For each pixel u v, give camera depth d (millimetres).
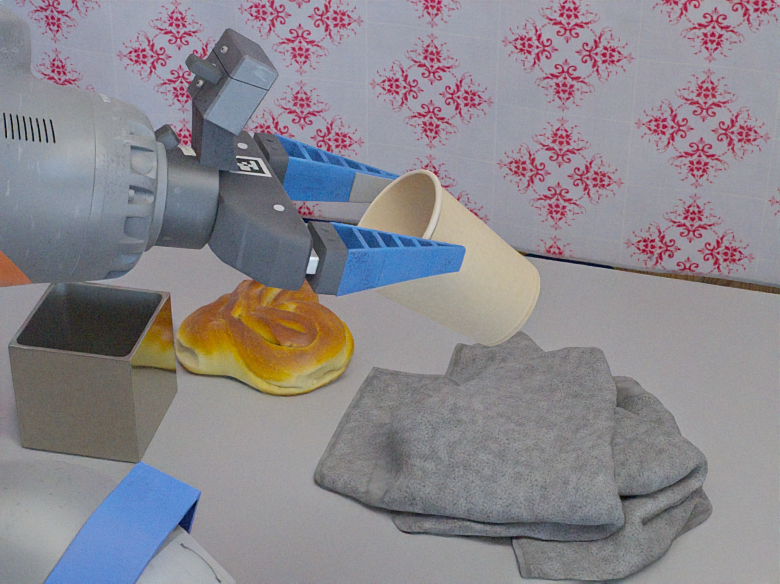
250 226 949
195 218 966
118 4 1692
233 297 1559
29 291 1652
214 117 948
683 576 1330
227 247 961
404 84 1663
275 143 1059
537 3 1571
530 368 1464
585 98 1606
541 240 1697
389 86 1668
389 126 1691
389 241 992
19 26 909
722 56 1555
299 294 1567
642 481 1327
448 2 1600
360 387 1520
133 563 492
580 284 1663
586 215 1669
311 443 1463
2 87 898
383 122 1690
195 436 1471
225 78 945
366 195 1072
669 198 1637
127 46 1715
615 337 1591
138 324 1482
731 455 1450
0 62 898
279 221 950
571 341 1585
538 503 1329
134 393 1403
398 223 1081
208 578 515
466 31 1609
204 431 1476
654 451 1360
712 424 1485
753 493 1410
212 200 967
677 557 1347
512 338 1568
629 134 1613
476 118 1654
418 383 1524
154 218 954
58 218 913
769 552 1352
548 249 1699
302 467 1437
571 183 1655
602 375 1433
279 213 959
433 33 1623
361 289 970
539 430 1381
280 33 1661
